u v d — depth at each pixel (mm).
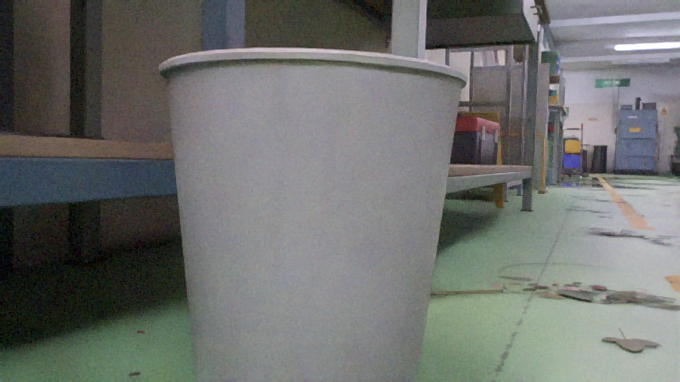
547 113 4129
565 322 774
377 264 436
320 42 2096
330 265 423
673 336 728
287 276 423
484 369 588
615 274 1132
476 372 579
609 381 568
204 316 464
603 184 6703
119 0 1208
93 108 1063
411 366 486
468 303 861
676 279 1098
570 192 4523
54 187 509
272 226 419
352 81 405
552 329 739
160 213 1350
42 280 934
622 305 881
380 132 418
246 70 408
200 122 434
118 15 1207
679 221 2314
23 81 1014
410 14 810
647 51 14032
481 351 644
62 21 1082
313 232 418
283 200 415
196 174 446
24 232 1029
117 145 580
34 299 814
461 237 1614
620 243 1593
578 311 835
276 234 420
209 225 443
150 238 1323
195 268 466
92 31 1054
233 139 419
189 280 482
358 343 439
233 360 447
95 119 1069
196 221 455
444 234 1669
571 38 12794
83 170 537
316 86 402
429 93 439
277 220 418
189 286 484
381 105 415
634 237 1739
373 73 409
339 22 2244
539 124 4159
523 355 635
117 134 1217
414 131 435
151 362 581
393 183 431
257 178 416
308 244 419
